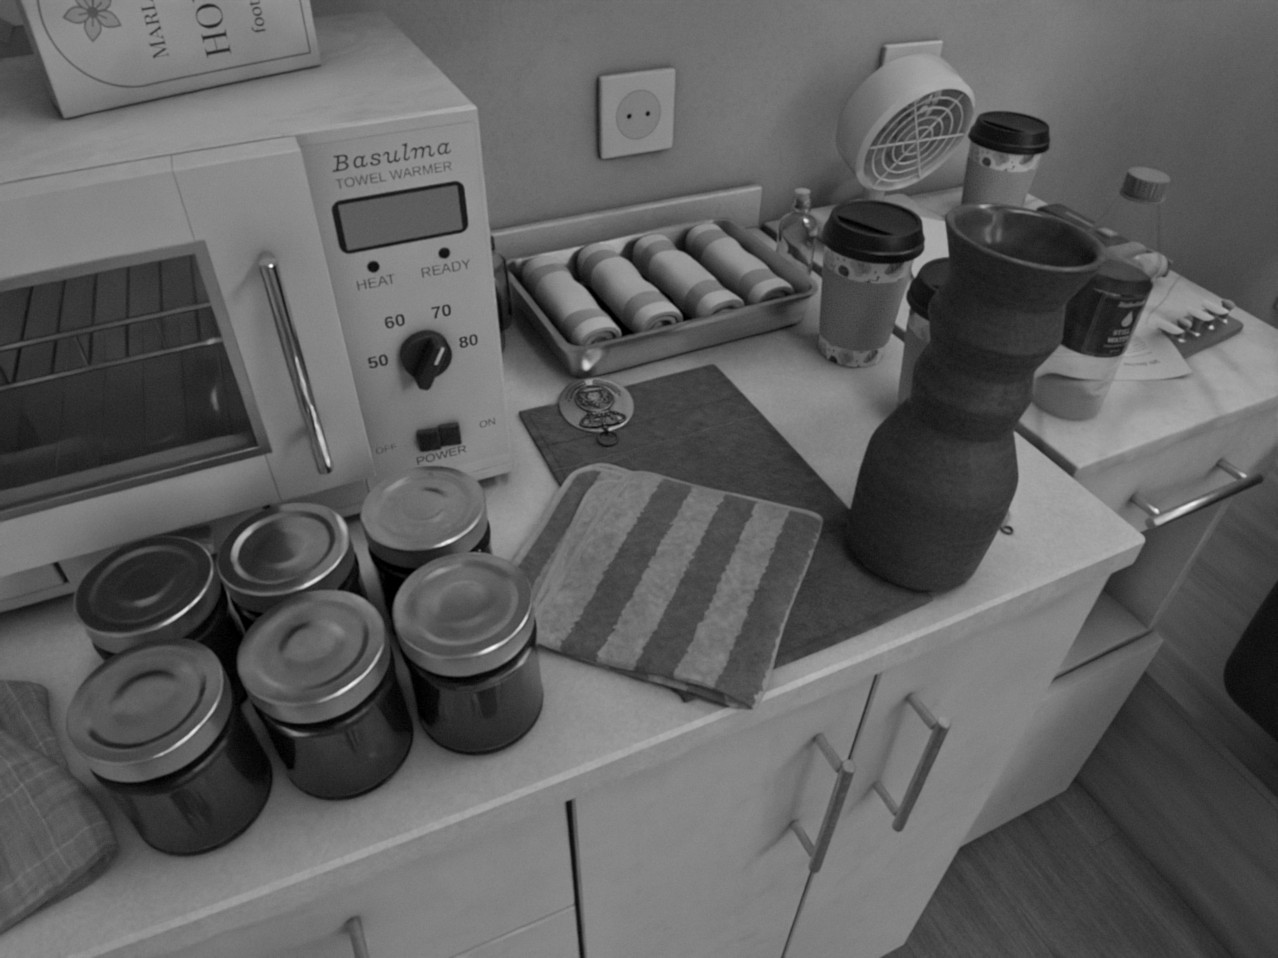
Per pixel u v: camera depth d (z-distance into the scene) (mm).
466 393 604
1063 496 670
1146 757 1305
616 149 900
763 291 828
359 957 487
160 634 445
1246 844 1169
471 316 569
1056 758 1224
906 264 735
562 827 543
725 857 688
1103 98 1160
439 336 560
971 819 923
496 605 459
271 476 548
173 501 528
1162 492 829
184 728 396
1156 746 1281
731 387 770
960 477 527
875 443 568
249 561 480
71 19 453
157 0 475
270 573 473
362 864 454
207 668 422
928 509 538
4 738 459
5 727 485
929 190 1129
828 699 591
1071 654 1082
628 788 548
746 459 694
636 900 666
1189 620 1341
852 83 980
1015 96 1092
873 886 919
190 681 418
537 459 697
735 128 953
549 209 919
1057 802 1433
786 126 979
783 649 551
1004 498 540
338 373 525
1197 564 1435
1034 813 1418
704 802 608
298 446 543
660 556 599
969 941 1261
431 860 502
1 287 414
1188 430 746
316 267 479
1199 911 1275
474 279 554
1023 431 744
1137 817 1352
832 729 624
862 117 880
